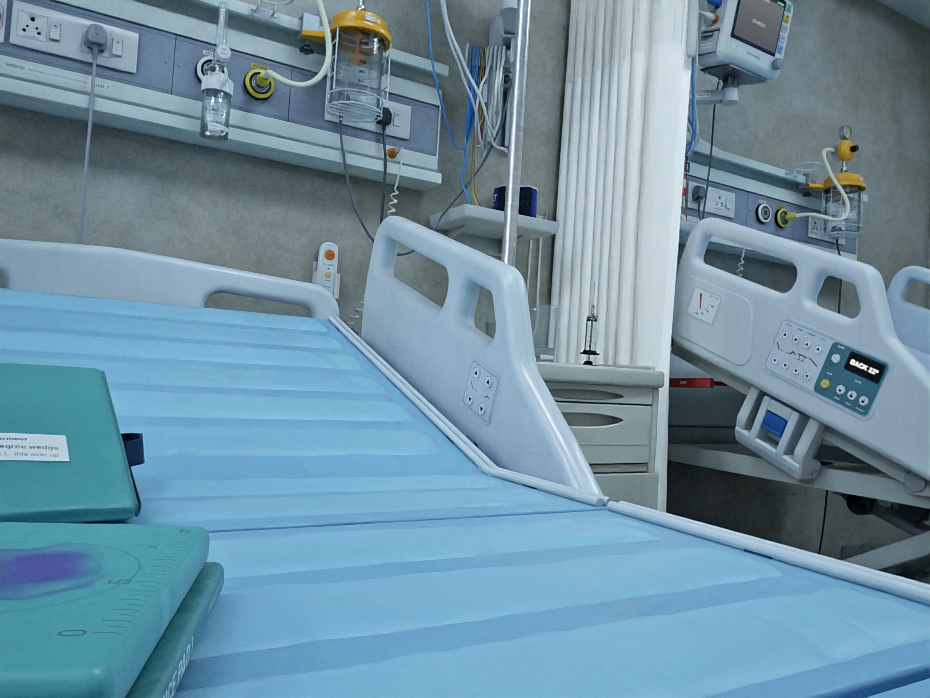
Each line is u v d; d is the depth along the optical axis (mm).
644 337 1775
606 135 1952
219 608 341
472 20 1989
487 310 2015
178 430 805
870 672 329
